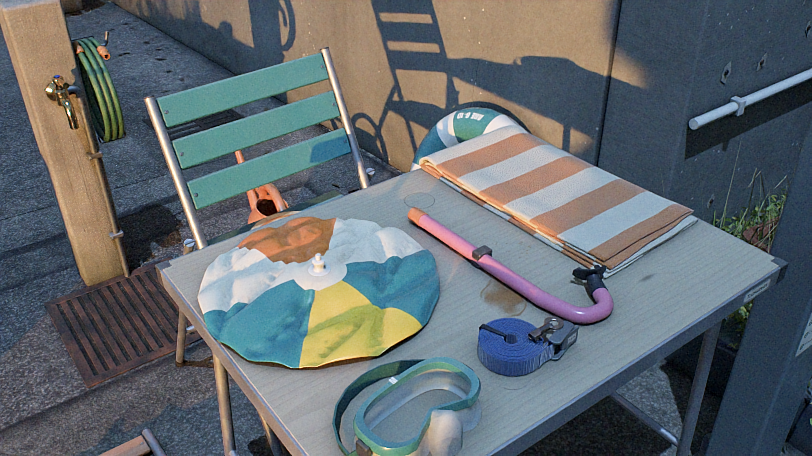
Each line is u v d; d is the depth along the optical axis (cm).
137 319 213.8
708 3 165.4
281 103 340.8
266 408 92.6
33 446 176.1
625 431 178.4
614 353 99.9
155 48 403.8
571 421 181.2
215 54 380.3
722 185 208.9
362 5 266.4
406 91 264.6
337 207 131.7
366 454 81.6
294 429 89.5
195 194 153.1
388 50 264.1
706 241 121.7
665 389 189.7
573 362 98.6
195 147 152.9
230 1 345.9
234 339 100.3
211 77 368.0
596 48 193.4
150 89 355.8
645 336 102.7
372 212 130.2
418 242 122.3
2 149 305.1
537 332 97.8
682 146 186.1
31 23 184.6
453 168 138.4
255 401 95.6
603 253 115.3
